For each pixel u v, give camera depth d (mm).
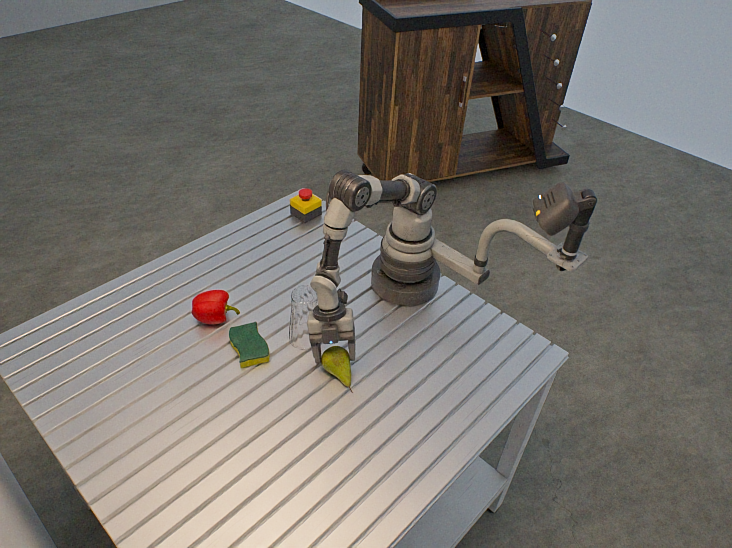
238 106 3897
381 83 2735
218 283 1443
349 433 1131
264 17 5328
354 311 1390
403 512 1015
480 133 3518
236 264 1501
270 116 3807
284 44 4824
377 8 2554
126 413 1142
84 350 1259
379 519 1015
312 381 1224
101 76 4163
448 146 2983
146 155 3354
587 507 1835
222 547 954
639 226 3040
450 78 2721
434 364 1275
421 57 2589
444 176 3107
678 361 2327
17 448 1897
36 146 3372
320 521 995
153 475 1045
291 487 1040
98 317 1335
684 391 2211
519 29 2677
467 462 1099
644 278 2715
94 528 1712
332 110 3918
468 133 3755
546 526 1781
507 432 2033
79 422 1122
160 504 1005
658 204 3212
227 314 1362
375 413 1170
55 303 2410
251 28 5085
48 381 1192
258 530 979
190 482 1038
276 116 3811
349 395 1201
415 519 1016
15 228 2779
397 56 2545
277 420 1157
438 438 1132
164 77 4201
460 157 3281
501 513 1806
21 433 1940
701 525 1807
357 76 4382
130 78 4160
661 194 3294
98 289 1406
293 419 1150
